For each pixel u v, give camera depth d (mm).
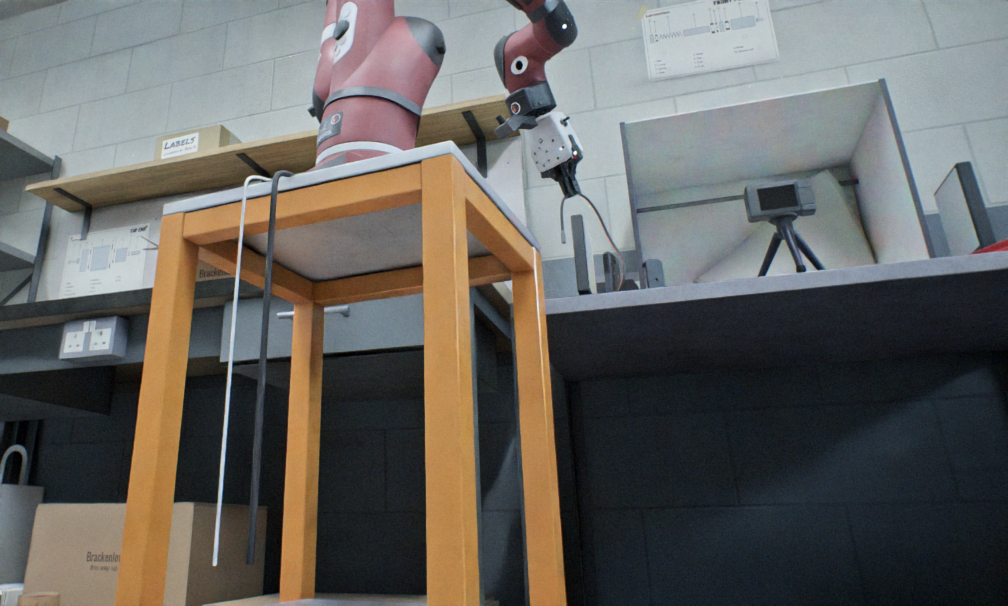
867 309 1352
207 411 2339
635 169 1921
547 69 2365
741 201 1963
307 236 1016
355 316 1454
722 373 1875
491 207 901
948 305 1332
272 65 2770
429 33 1115
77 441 2466
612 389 1952
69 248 2737
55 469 2456
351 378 1643
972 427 1658
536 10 1437
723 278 1793
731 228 1947
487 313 1568
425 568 1949
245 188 855
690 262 1952
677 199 2024
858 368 1776
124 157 2861
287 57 2758
